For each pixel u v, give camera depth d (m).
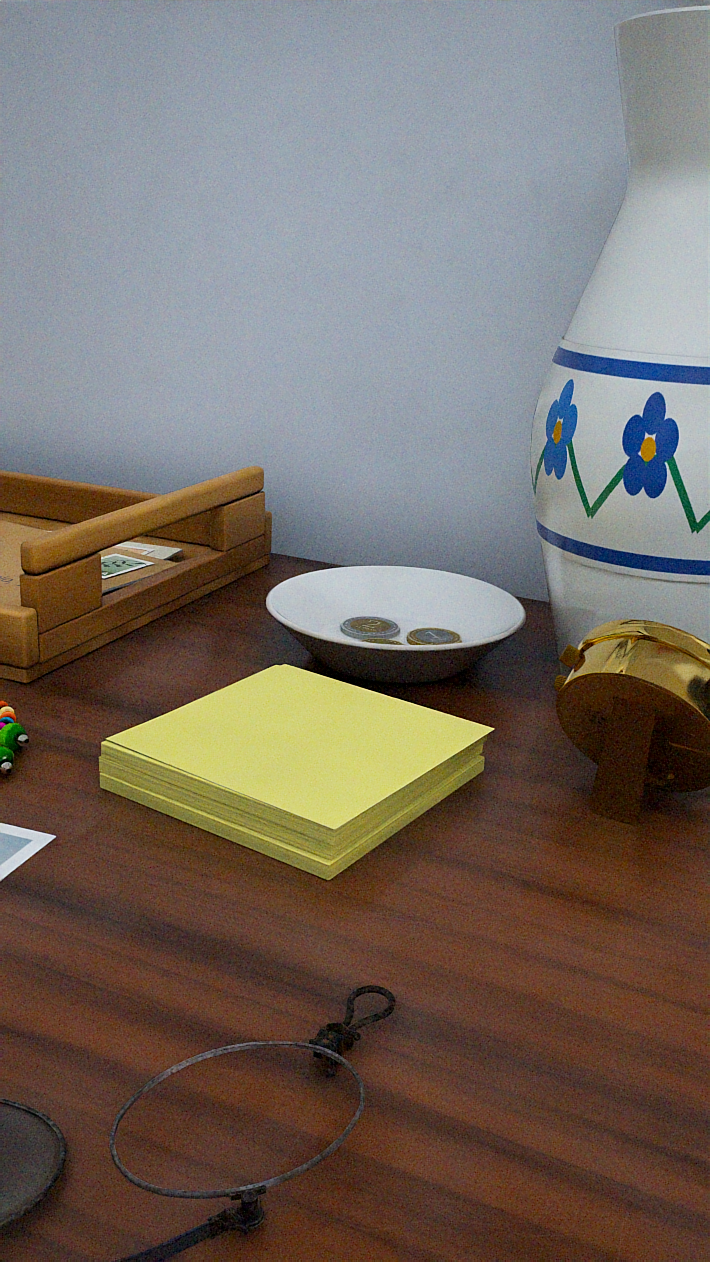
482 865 0.338
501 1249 0.212
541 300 0.549
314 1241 0.212
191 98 0.599
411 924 0.308
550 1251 0.213
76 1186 0.222
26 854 0.332
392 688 0.464
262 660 0.487
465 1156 0.233
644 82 0.397
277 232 0.598
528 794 0.382
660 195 0.406
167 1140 0.233
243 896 0.317
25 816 0.354
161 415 0.660
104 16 0.607
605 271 0.422
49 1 0.619
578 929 0.310
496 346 0.565
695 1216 0.222
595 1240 0.215
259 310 0.615
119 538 0.489
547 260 0.543
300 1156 0.231
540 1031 0.270
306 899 0.317
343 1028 0.258
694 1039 0.270
